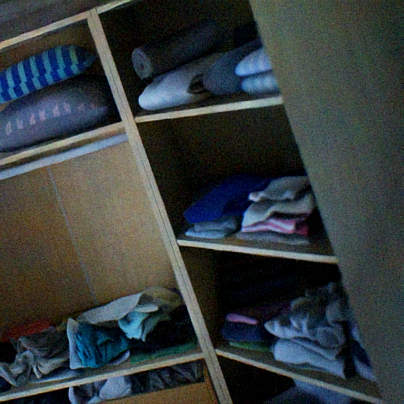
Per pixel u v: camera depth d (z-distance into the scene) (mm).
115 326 2953
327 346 2218
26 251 3324
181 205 2805
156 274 3195
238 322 2576
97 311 2832
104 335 2797
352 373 2146
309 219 2162
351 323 2215
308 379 2216
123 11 2901
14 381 2825
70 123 2660
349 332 2237
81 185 3217
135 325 2727
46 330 3053
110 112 2696
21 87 2687
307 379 2220
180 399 2661
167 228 2565
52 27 2555
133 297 2819
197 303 2579
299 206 2121
